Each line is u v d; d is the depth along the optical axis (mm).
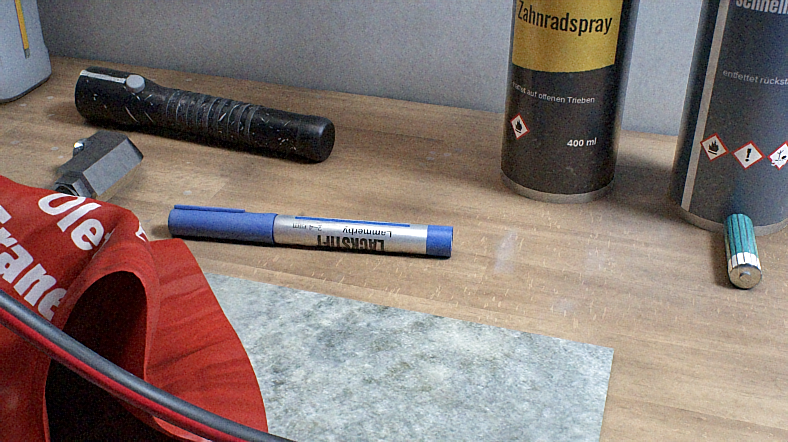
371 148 574
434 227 466
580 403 373
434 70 629
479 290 445
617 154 531
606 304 436
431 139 587
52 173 541
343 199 519
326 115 616
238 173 544
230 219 473
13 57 615
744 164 471
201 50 674
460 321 419
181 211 478
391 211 508
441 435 356
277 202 515
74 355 214
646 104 598
